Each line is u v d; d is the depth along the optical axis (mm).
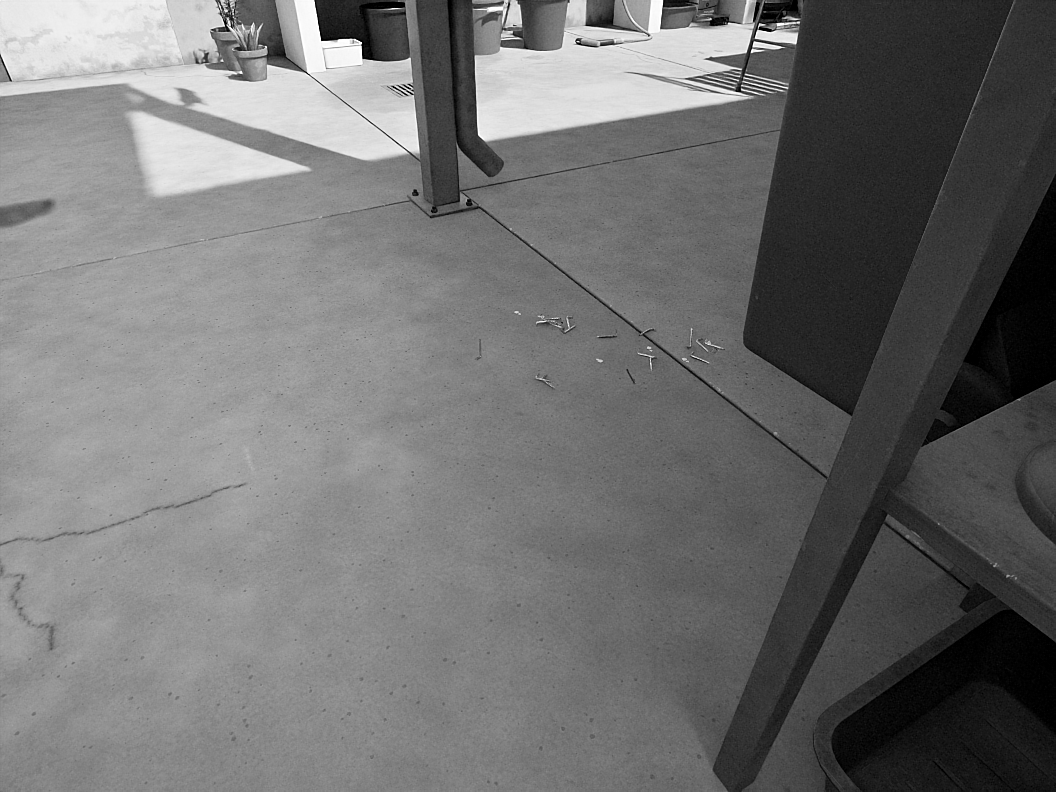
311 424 1086
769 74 3127
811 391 1154
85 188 1951
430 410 1115
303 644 770
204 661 753
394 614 801
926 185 854
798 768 659
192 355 1248
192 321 1346
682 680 734
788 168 1029
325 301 1410
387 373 1200
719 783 649
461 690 725
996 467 400
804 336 1123
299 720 699
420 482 980
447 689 726
